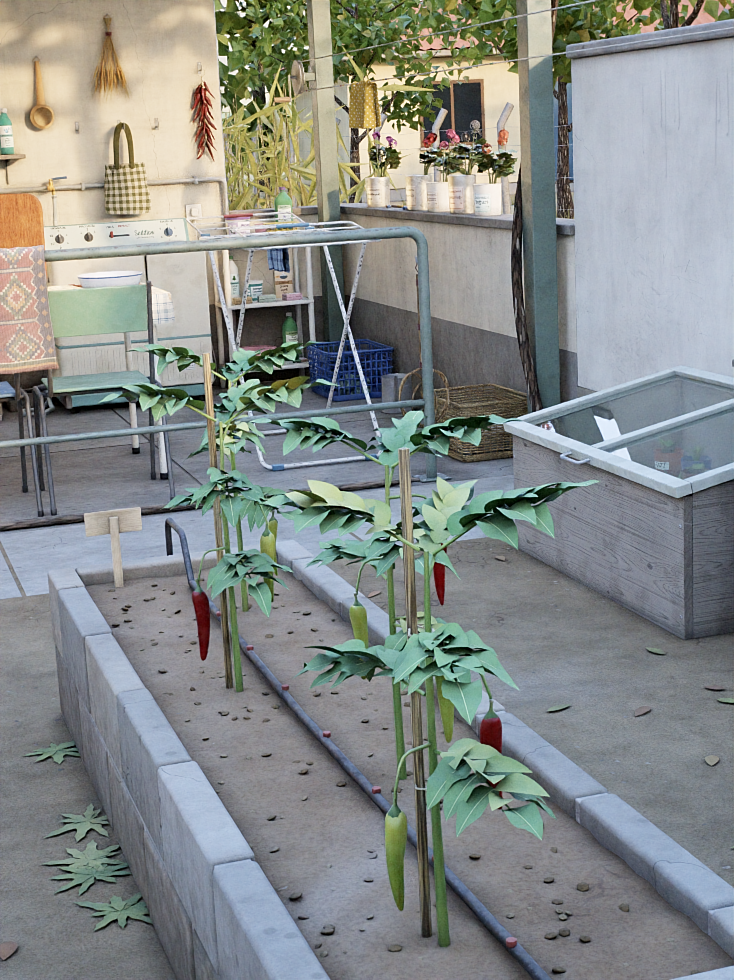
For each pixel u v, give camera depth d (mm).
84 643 3316
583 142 6102
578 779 2452
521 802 2471
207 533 5649
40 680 4170
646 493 4349
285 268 6827
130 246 5833
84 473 6814
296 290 9012
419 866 2051
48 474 6055
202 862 2279
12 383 8724
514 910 2122
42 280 5739
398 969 1989
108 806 3231
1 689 4115
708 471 4198
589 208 6115
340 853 2321
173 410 2836
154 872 2724
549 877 2205
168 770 2559
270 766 2658
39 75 8438
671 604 4284
